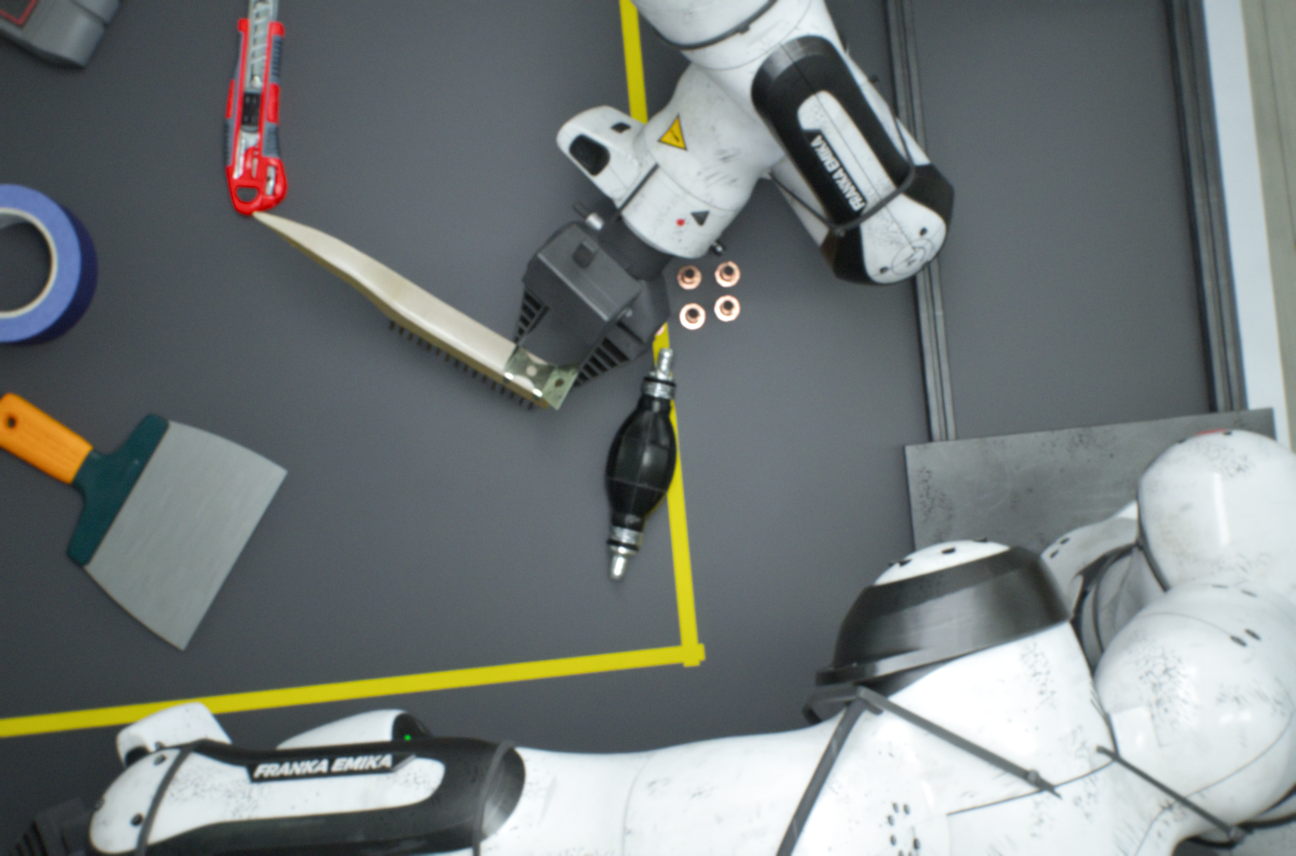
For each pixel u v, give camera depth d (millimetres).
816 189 1202
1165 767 841
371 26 1496
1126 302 1487
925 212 1256
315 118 1493
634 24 1496
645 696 1474
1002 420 1483
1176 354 1485
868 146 1190
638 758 856
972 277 1488
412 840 841
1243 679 840
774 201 1490
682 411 1483
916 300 1472
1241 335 1489
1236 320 1487
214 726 1116
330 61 1495
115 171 1491
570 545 1479
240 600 1477
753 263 1488
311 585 1478
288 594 1477
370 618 1477
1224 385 1467
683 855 797
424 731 1039
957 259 1488
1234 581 982
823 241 1279
